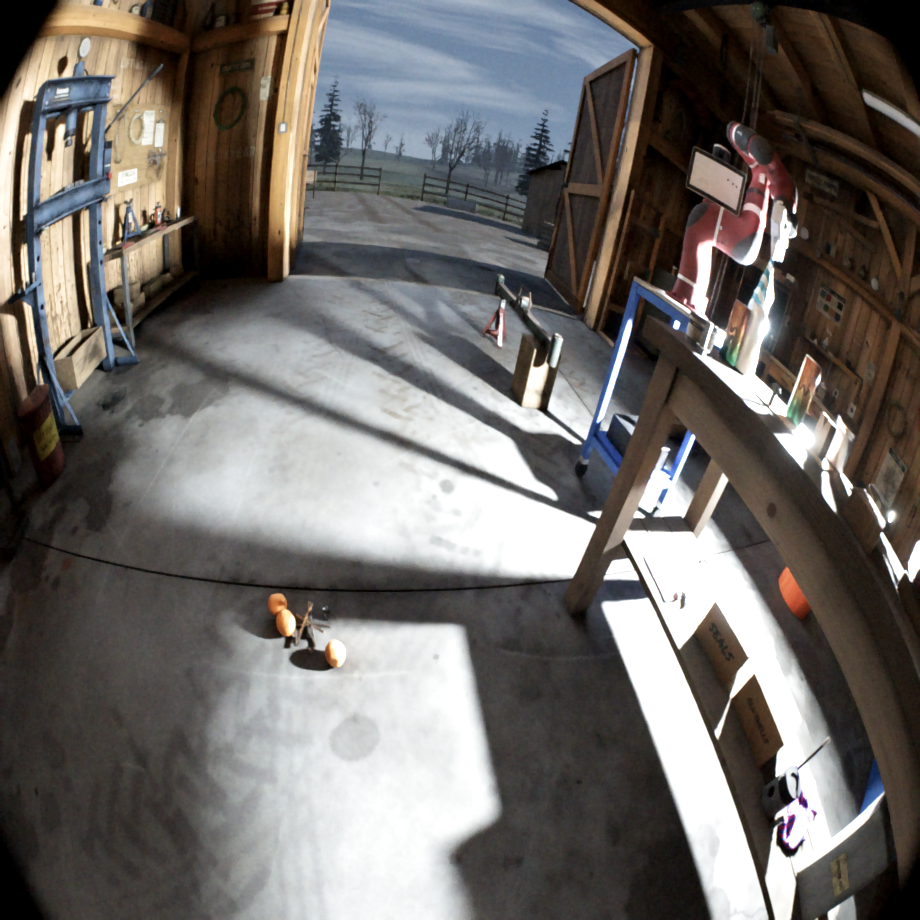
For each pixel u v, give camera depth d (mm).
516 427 1942
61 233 825
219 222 2624
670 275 3477
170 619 763
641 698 966
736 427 537
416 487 1434
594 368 3023
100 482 941
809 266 2430
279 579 994
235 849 467
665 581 911
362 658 906
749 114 2712
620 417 1559
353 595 1034
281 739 689
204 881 376
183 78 1573
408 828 635
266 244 2918
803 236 2355
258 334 2114
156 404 1378
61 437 964
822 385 2412
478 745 811
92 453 1012
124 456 1084
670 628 799
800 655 1137
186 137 2016
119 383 1410
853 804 459
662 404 777
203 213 2507
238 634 829
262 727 690
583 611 1163
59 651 465
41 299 632
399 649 953
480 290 3982
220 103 1999
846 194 1543
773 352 2852
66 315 1094
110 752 425
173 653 705
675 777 775
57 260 859
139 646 660
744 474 547
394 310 2865
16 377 638
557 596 1206
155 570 838
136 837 337
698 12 1553
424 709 850
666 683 1012
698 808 696
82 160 793
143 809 397
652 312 3842
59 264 892
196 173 2265
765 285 695
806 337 2529
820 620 343
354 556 1134
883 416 1585
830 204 1785
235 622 849
